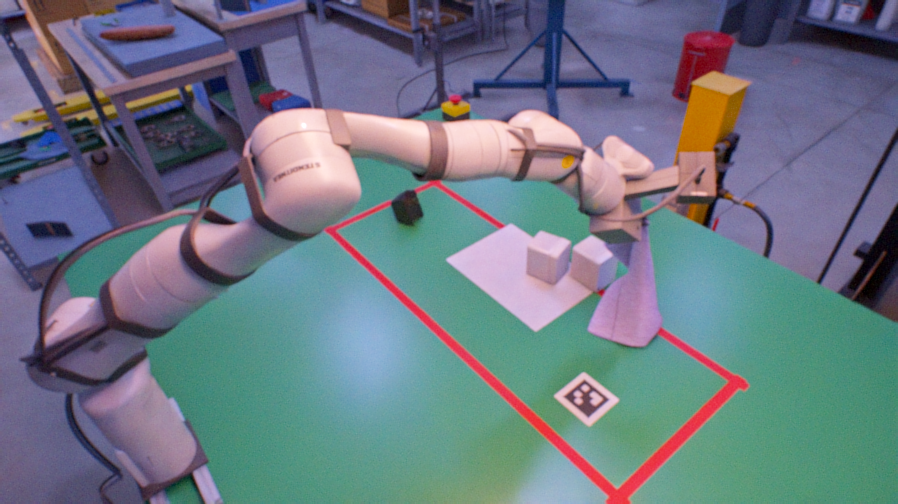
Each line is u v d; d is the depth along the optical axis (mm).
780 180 2986
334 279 1242
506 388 993
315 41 5088
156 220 578
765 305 1123
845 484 831
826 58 4259
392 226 1387
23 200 2930
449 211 1427
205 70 2593
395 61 4607
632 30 4945
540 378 1007
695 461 870
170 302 586
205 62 2550
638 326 1031
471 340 1084
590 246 1158
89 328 599
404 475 873
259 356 1076
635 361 1027
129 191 3190
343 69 4518
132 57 2422
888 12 4036
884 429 899
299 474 882
